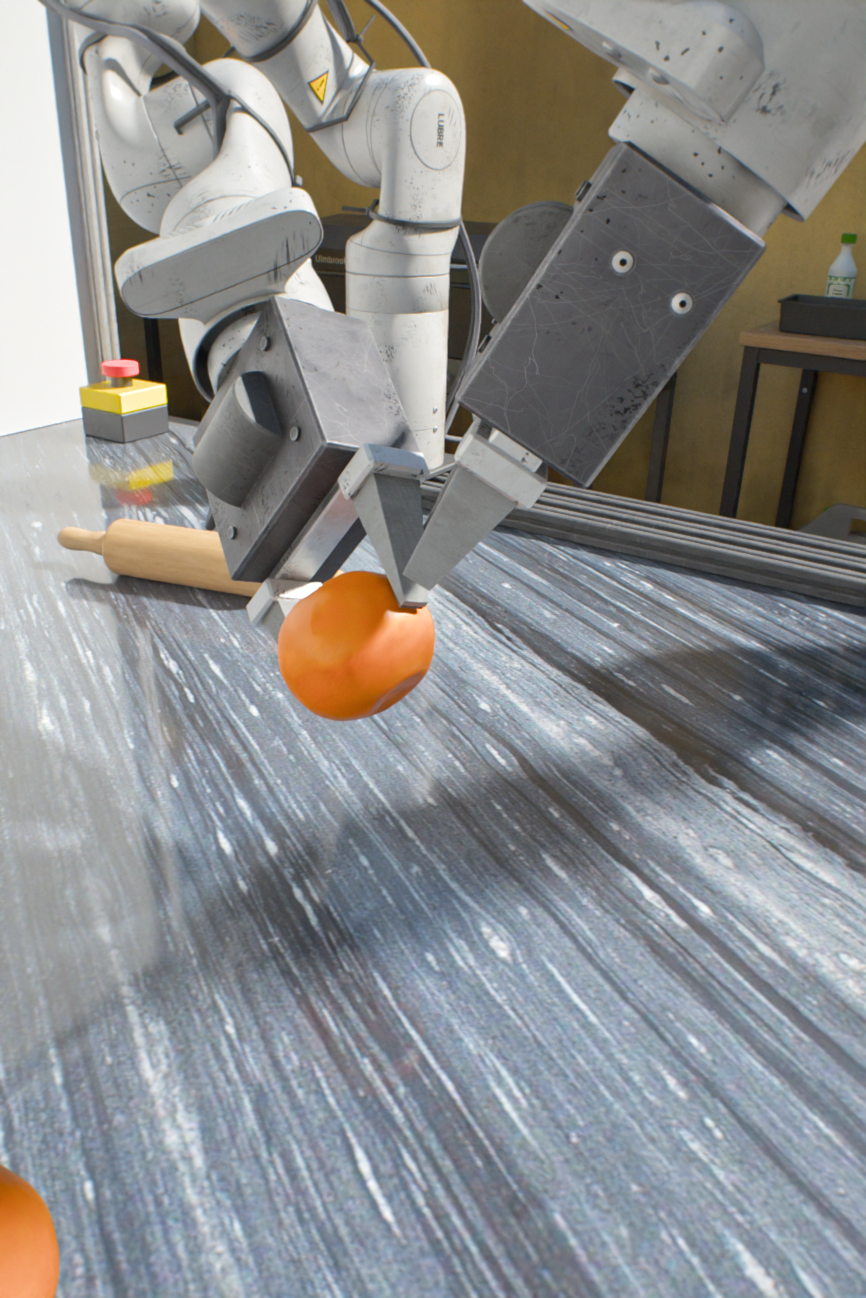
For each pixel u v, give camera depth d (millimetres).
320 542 435
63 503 896
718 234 278
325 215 2786
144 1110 326
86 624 666
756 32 234
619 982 384
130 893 423
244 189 487
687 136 284
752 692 603
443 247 853
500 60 2352
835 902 430
